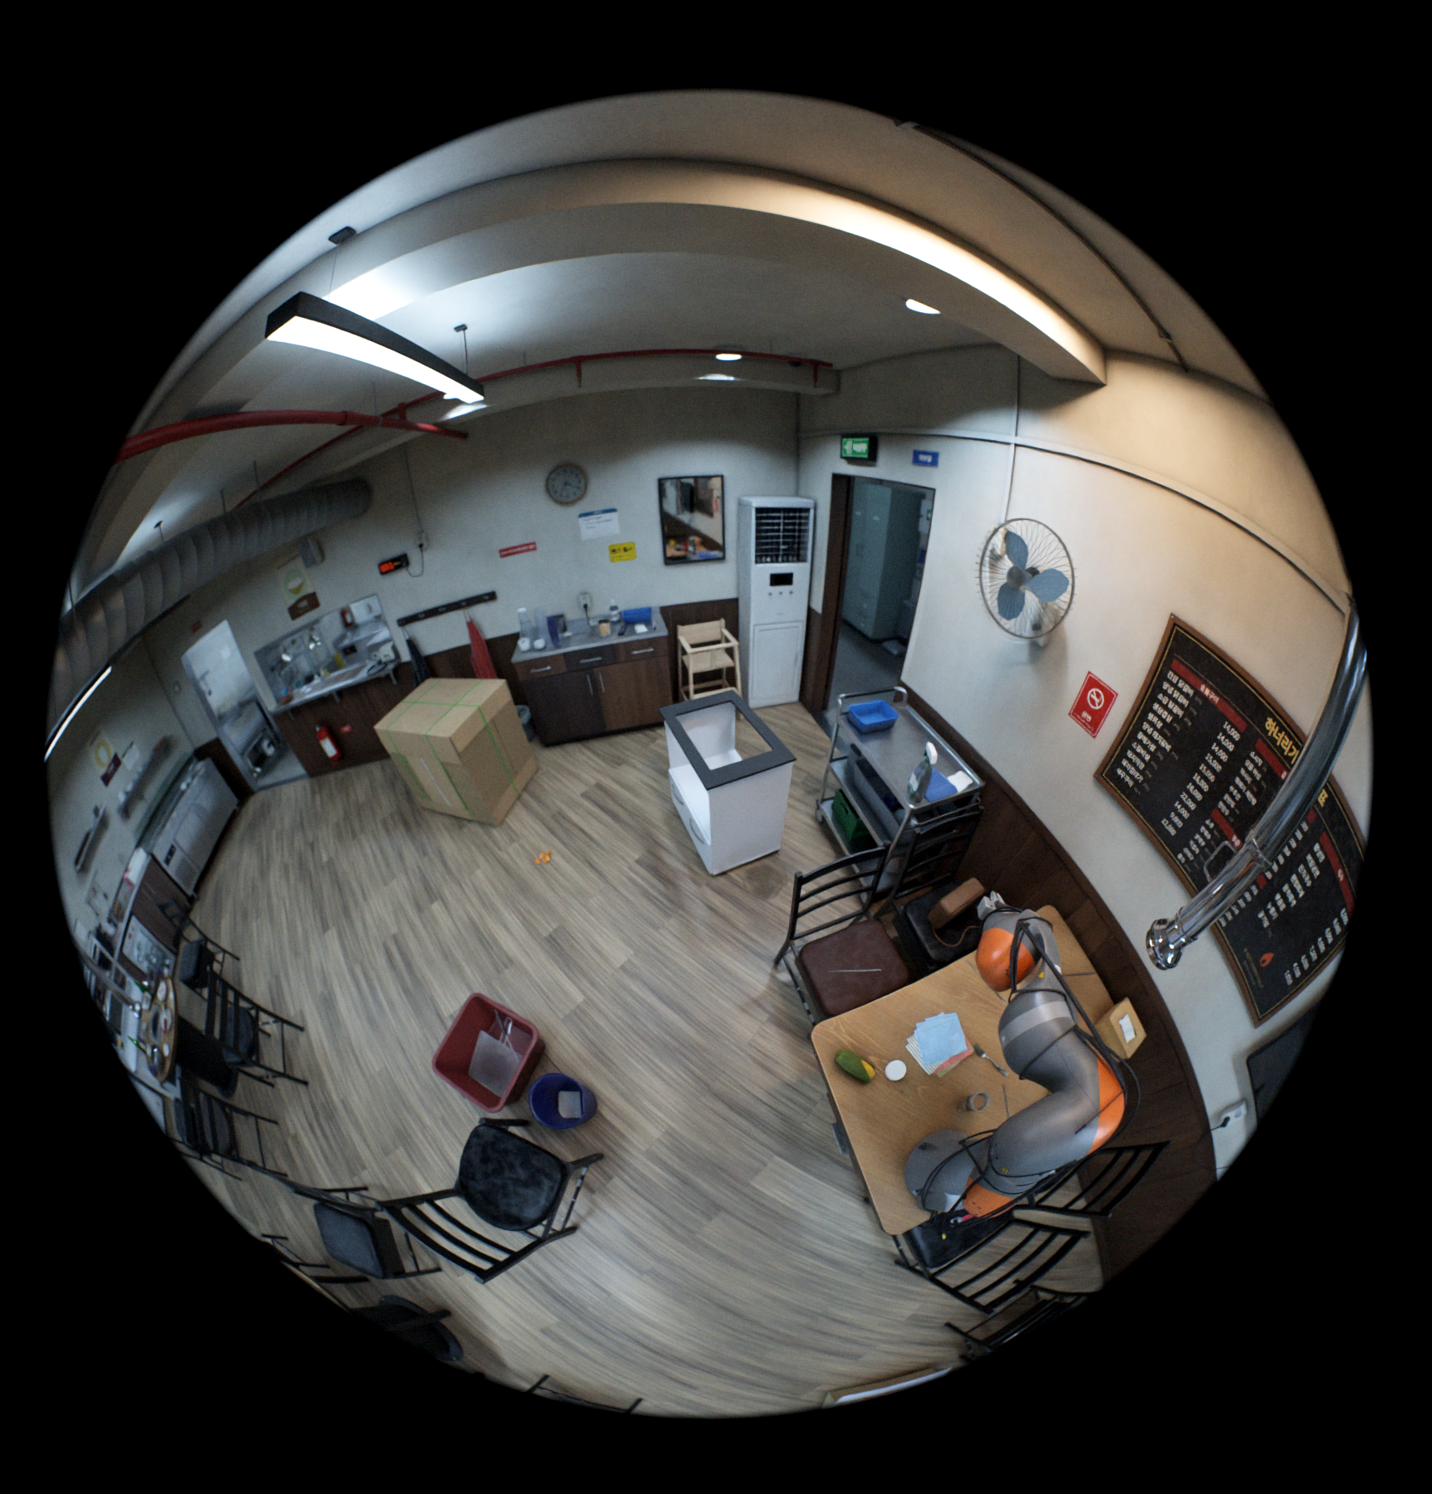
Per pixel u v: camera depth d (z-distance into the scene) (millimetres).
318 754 2975
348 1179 596
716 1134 1226
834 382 1757
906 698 2087
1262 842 215
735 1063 1490
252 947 1505
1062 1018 375
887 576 4116
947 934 1465
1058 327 333
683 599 3179
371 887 2149
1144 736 782
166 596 394
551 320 838
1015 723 1396
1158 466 426
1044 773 1270
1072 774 1127
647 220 255
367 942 1821
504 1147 839
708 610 3297
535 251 288
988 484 1160
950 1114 730
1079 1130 198
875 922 1559
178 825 1486
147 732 1228
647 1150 1161
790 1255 711
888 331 950
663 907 2161
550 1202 697
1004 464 1036
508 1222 588
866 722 2010
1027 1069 362
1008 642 1344
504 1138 868
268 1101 688
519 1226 586
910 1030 977
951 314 494
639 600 3093
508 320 736
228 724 2786
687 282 691
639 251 370
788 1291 540
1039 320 337
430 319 516
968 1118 701
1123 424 464
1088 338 321
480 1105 1078
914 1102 791
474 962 1840
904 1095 816
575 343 1141
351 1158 720
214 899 1674
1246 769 384
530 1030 1468
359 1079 1132
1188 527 422
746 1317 424
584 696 3039
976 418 1045
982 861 1694
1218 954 398
